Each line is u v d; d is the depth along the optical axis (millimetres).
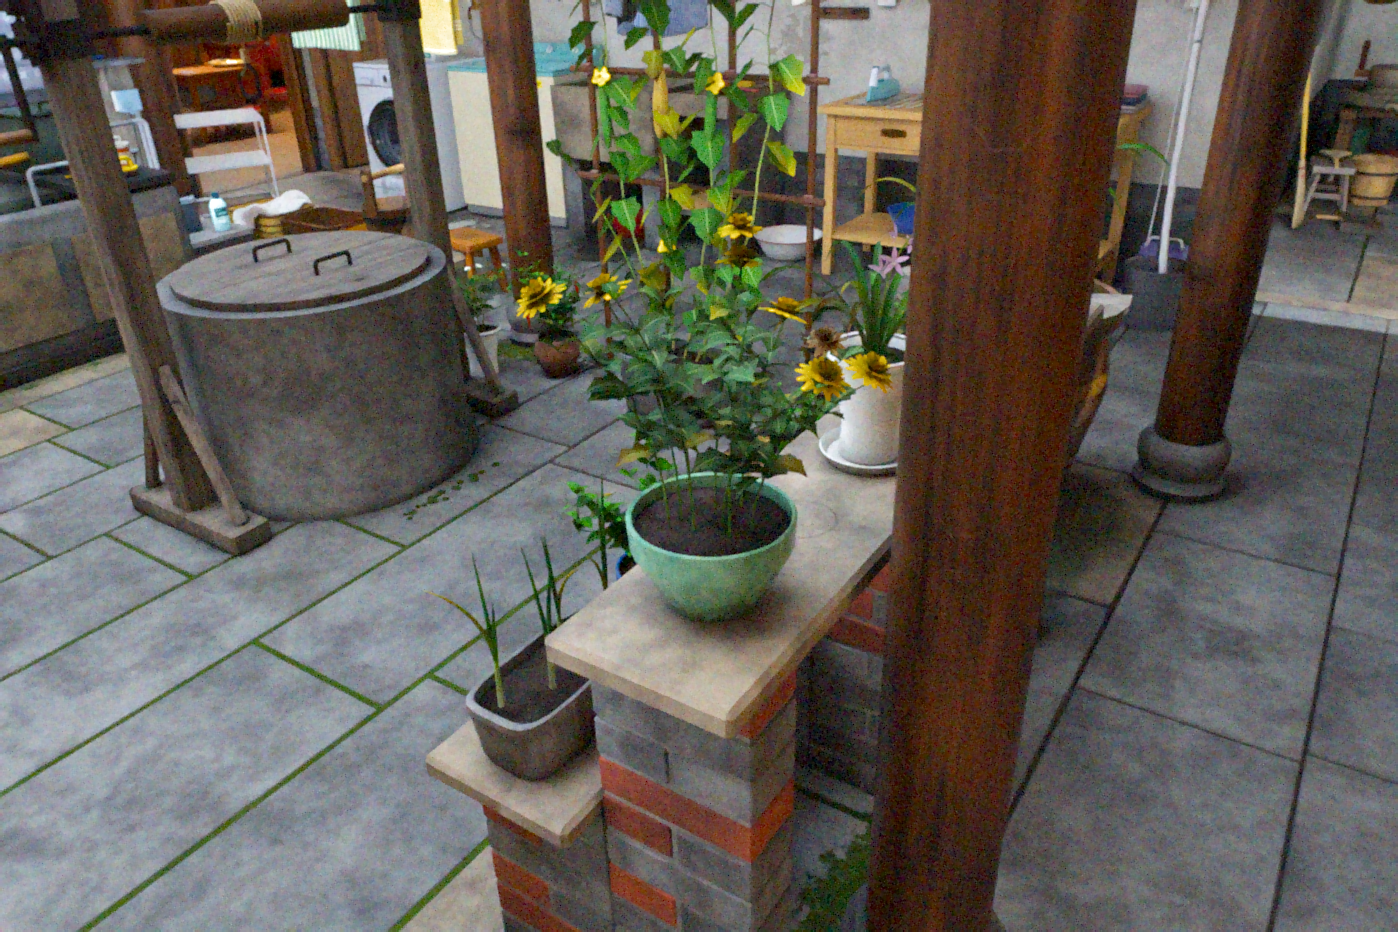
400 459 3043
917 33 4780
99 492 3190
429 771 1474
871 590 1782
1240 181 2539
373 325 2841
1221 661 2309
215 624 2552
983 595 1145
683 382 1050
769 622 1196
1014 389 1026
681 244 5495
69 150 2470
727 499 1242
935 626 1184
